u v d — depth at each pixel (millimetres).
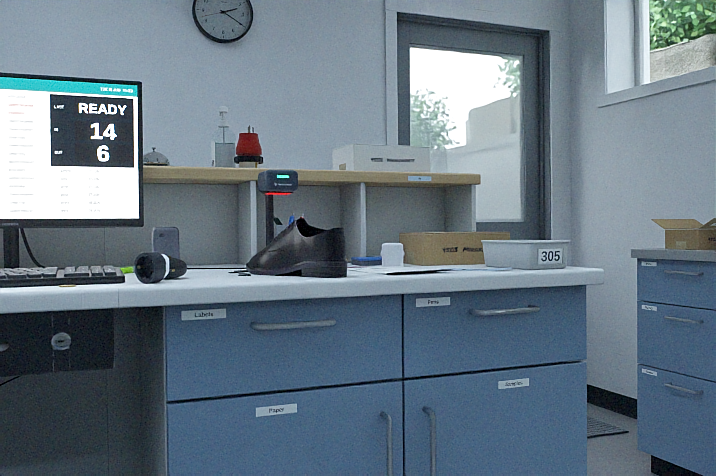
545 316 1412
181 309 1137
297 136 3287
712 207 3008
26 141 1370
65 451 1641
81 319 1082
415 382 1300
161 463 1220
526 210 3876
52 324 1067
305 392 1218
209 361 1154
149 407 1453
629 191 3473
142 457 1685
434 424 1274
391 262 1539
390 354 1280
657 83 3275
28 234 1608
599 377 3696
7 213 1358
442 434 1323
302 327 1180
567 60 3881
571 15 3869
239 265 1700
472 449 1348
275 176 1375
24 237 1416
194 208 1752
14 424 1599
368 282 1219
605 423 3343
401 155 1864
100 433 1670
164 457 1167
